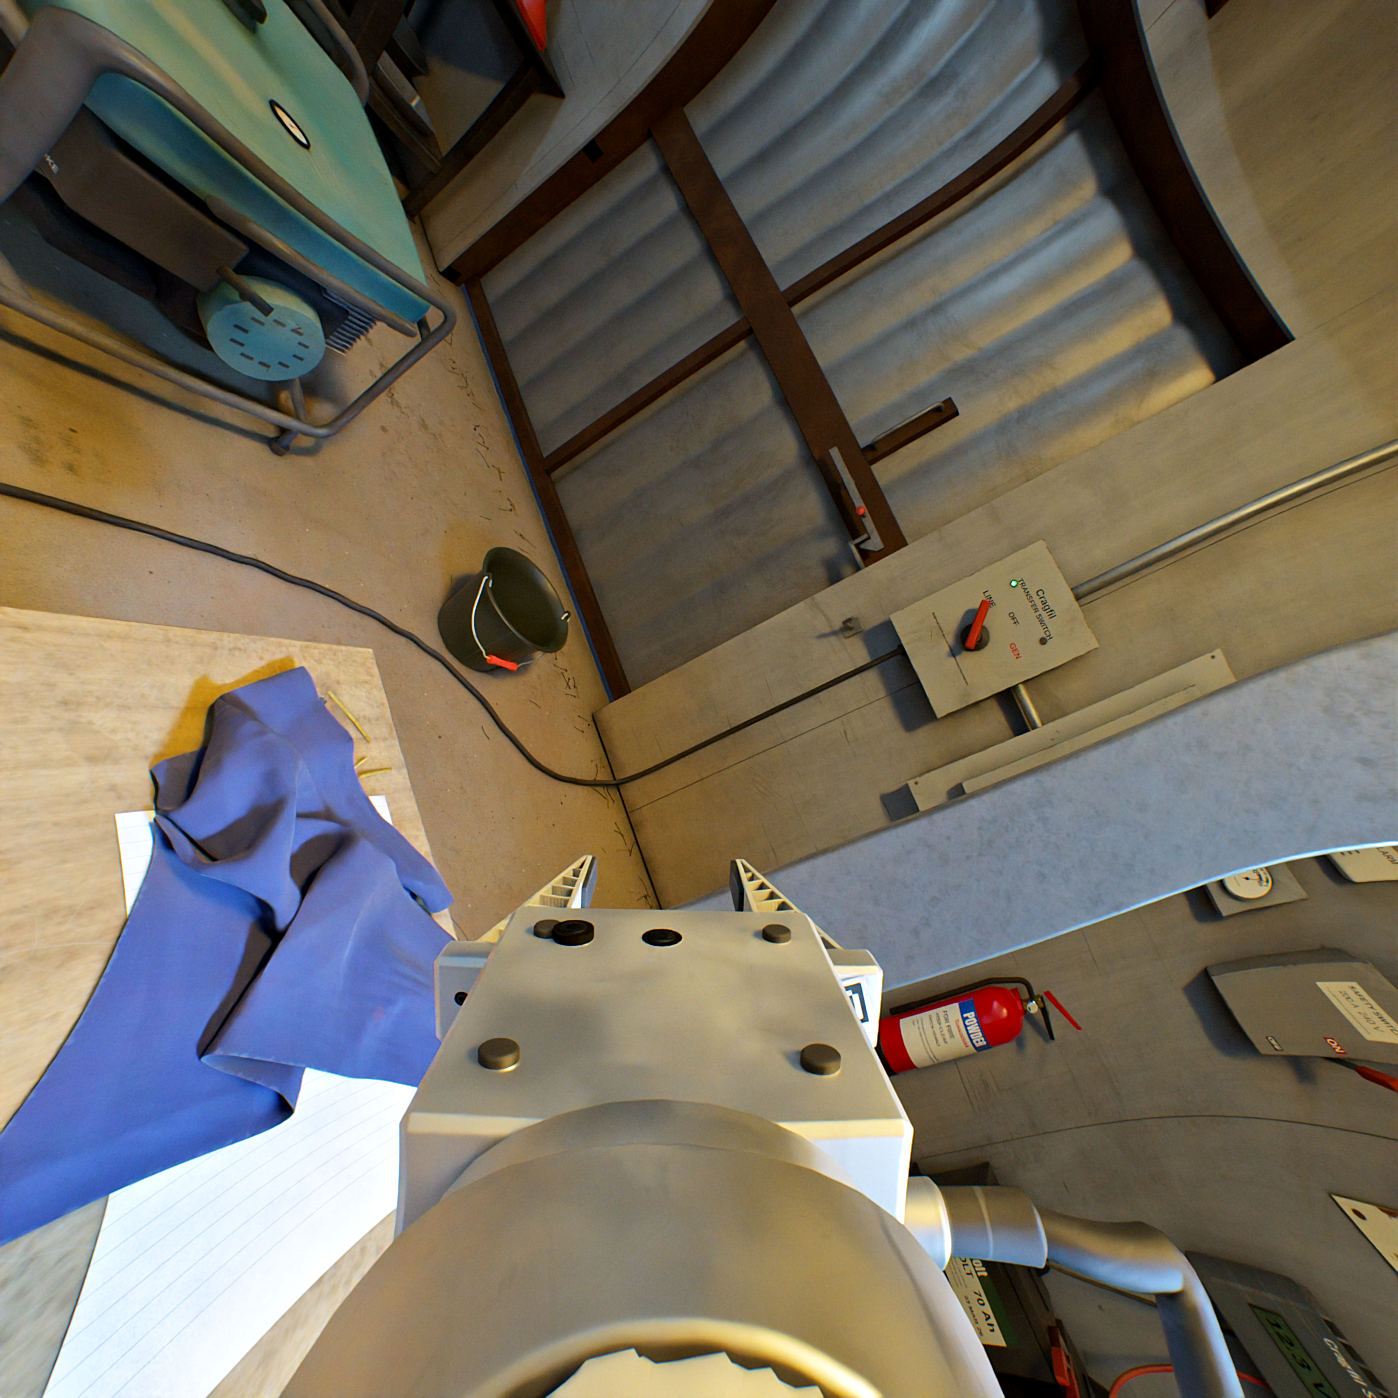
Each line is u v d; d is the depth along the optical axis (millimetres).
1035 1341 1615
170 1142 318
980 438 2115
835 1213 67
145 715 375
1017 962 1836
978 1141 1845
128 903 334
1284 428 1646
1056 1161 1766
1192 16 1811
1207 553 1695
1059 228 2046
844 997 125
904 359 2213
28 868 319
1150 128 1867
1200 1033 1653
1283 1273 1625
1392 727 298
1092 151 2012
